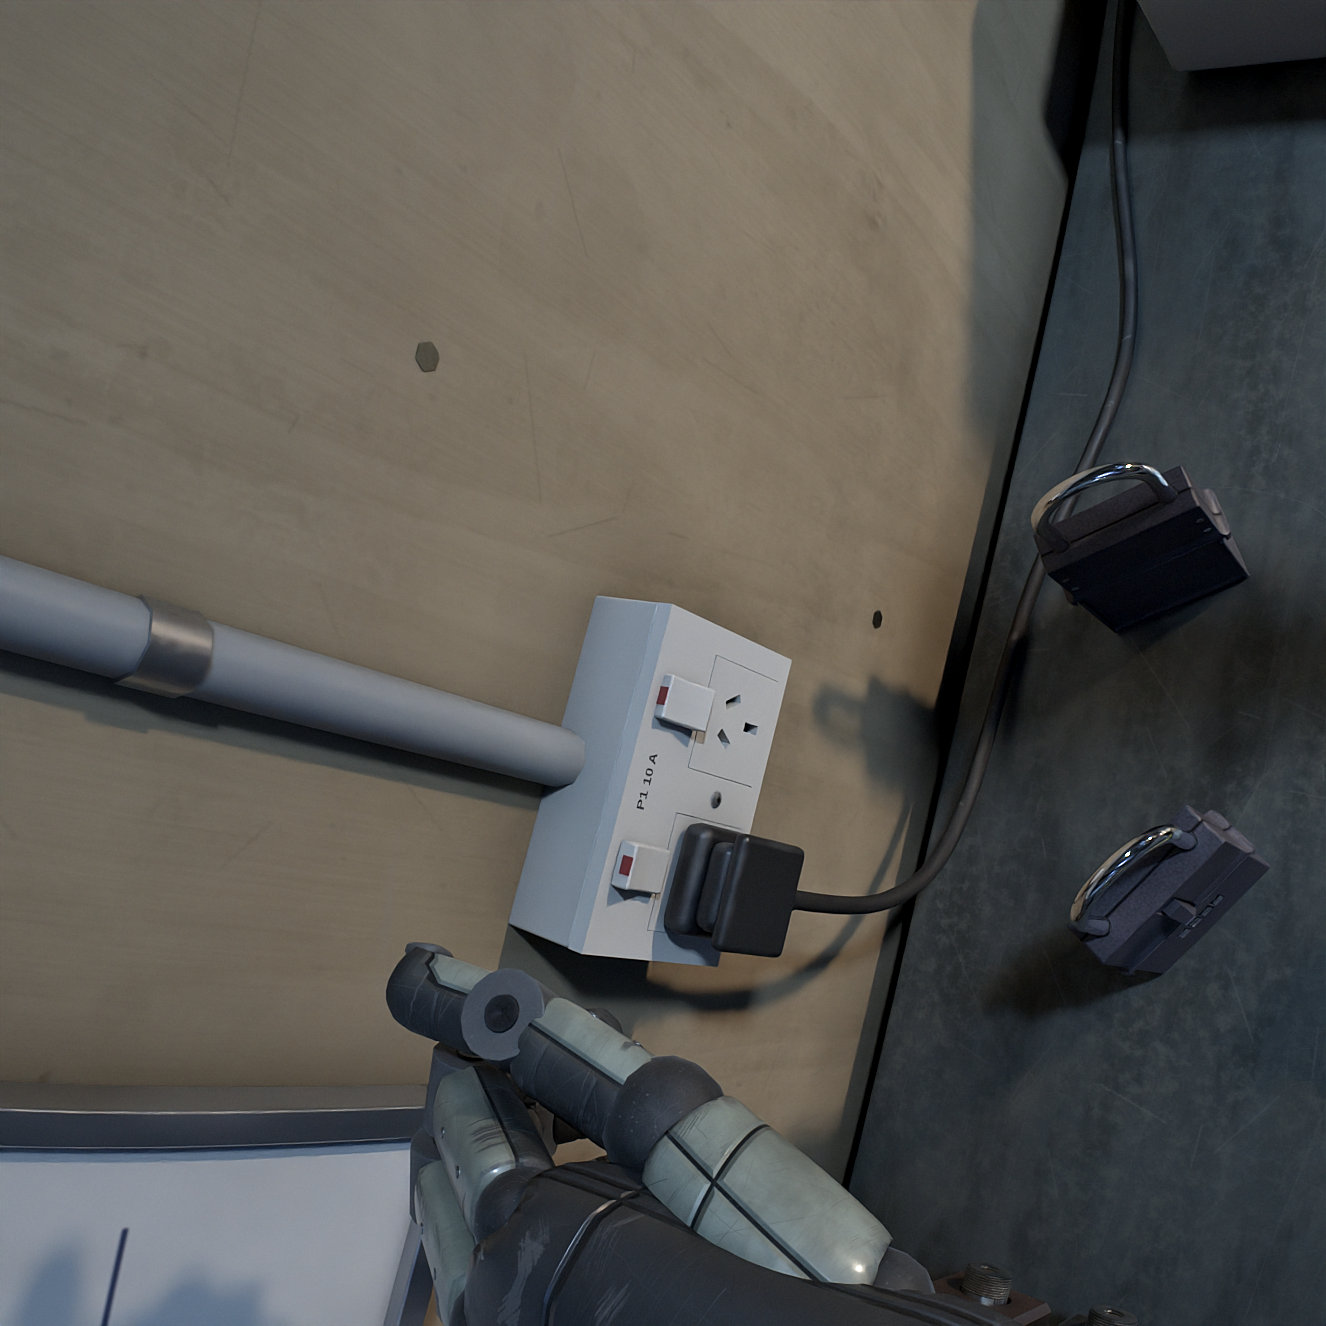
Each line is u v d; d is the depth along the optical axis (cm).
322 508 32.8
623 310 40.8
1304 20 52.5
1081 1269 49.0
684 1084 20.0
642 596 43.2
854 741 55.5
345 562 33.6
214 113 29.2
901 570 57.0
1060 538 48.4
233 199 29.9
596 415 40.4
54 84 26.2
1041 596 58.4
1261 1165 45.7
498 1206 19.2
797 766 52.1
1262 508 52.8
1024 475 60.7
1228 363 55.4
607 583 41.7
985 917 56.0
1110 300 60.1
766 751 44.1
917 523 57.6
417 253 34.3
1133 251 59.4
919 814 61.1
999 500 63.9
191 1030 31.6
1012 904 55.3
